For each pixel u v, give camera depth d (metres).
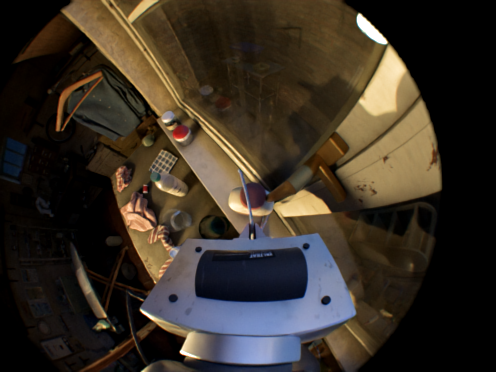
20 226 0.750
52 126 0.846
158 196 0.704
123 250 1.715
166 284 0.079
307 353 0.126
